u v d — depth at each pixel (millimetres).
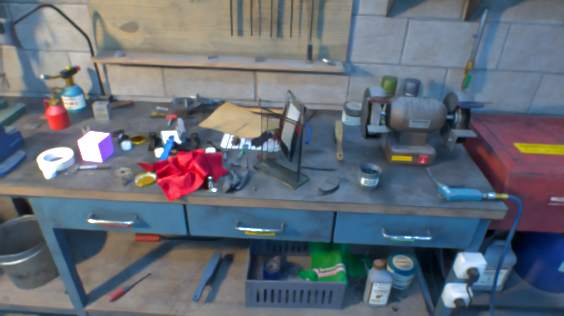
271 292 1680
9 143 1313
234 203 1214
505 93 1708
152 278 1733
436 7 1525
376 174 1214
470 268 1303
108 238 1937
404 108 1310
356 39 1606
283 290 1560
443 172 1356
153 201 1223
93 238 1933
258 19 1556
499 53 1613
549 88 1687
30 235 1741
